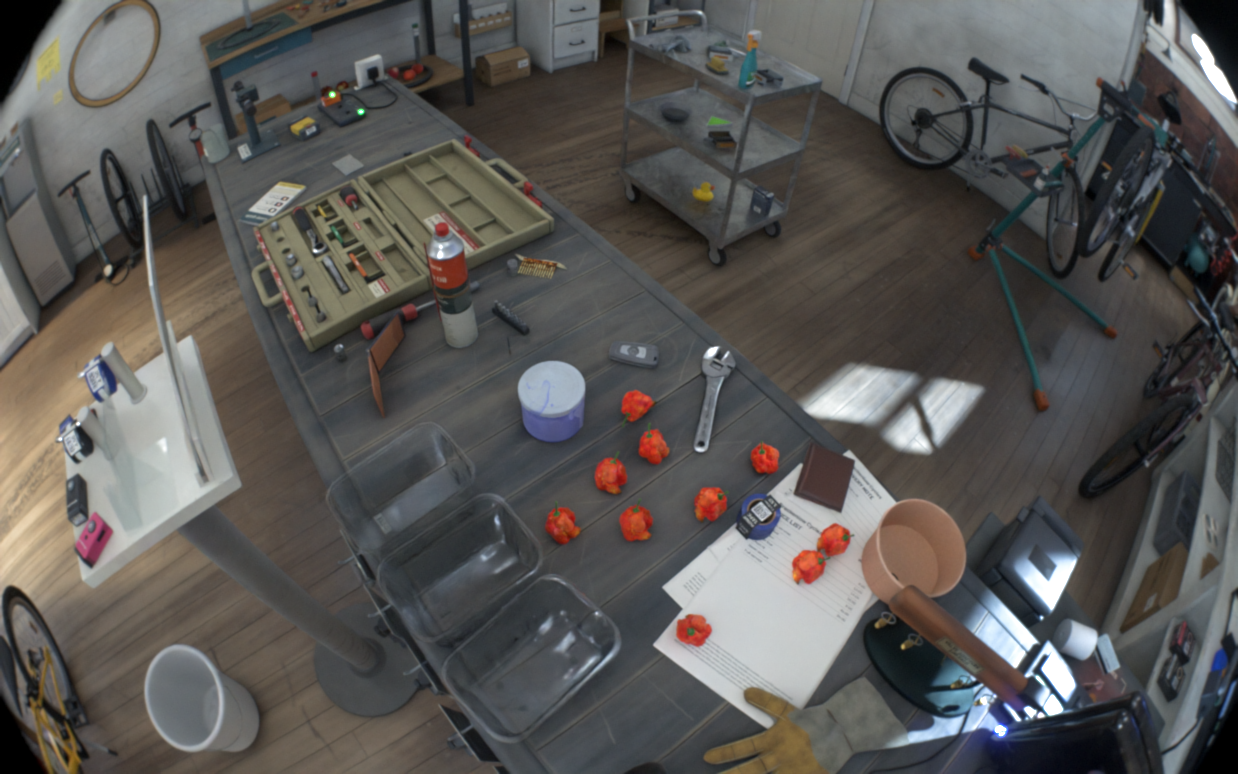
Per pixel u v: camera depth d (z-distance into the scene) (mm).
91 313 2179
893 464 1957
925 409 2113
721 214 2480
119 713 1169
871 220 2831
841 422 2052
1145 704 327
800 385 2140
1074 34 2055
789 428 940
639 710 674
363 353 979
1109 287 2816
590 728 657
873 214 2868
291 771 1229
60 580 1379
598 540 810
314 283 1036
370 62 1576
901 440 2020
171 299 2244
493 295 1077
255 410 1923
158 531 536
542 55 3597
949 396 2161
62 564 1419
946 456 1989
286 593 970
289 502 1727
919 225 2864
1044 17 2158
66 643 1241
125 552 508
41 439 1714
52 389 1879
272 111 2599
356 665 1372
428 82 3069
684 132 2286
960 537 751
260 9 2355
